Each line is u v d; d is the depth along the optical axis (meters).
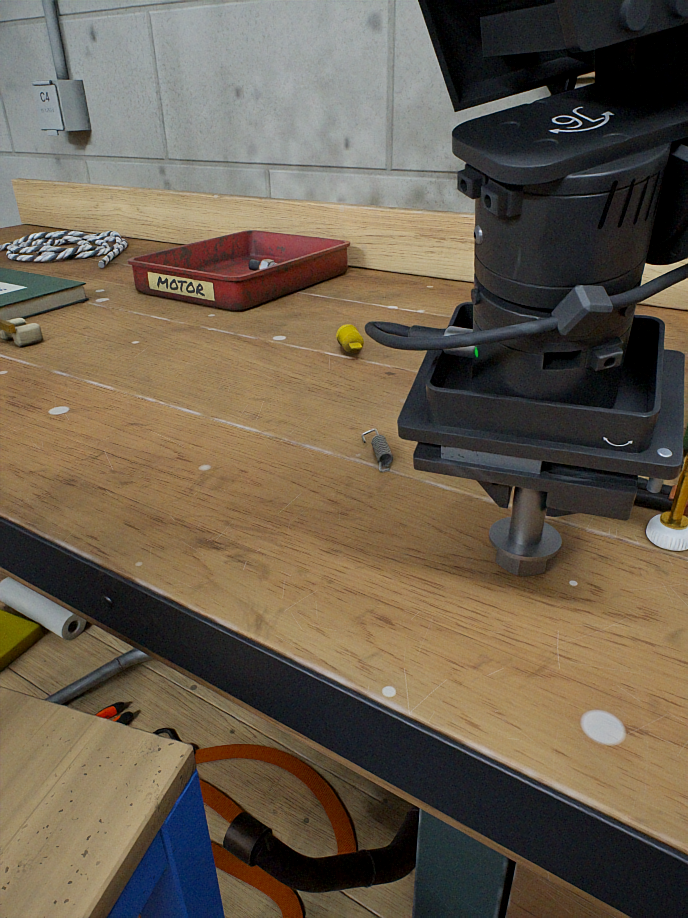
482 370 0.252
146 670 1.175
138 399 0.526
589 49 0.164
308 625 0.299
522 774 0.233
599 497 0.256
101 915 0.249
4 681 1.158
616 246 0.199
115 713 1.085
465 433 0.259
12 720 0.315
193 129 0.988
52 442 0.462
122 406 0.514
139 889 0.277
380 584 0.323
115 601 0.343
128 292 0.817
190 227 1.046
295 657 0.283
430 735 0.248
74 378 0.572
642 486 0.387
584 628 0.295
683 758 0.237
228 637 0.297
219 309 0.745
